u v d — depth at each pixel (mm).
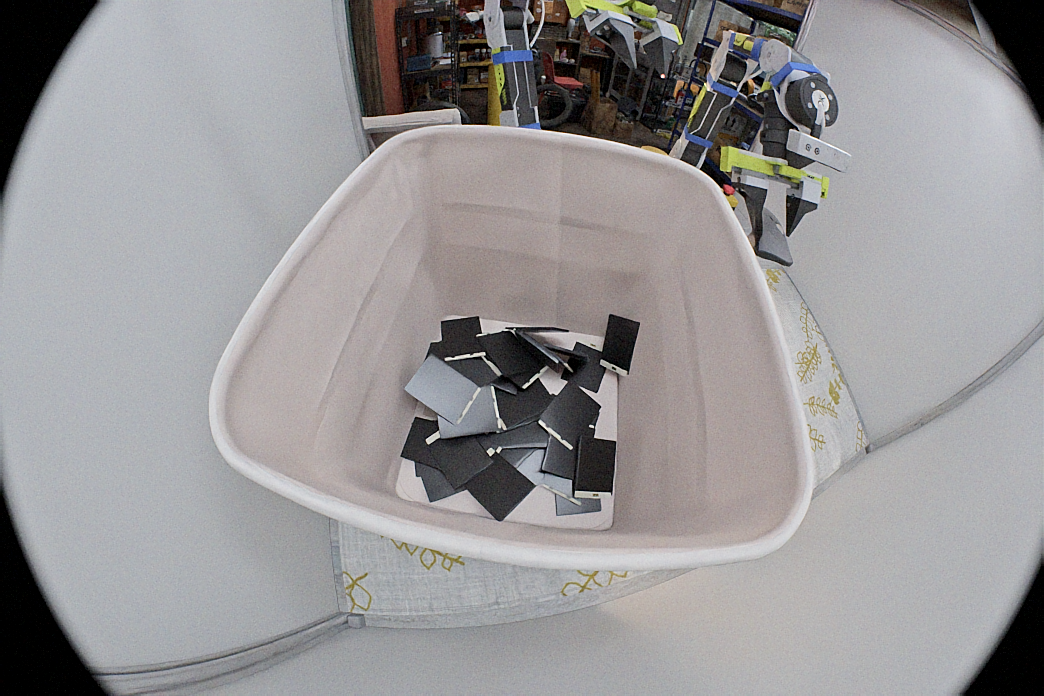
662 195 303
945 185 183
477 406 408
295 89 275
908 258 332
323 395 216
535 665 181
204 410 169
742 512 149
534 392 443
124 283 84
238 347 126
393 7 1300
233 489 183
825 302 600
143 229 96
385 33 1288
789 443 133
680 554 97
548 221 356
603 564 94
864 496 248
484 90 3933
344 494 140
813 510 338
